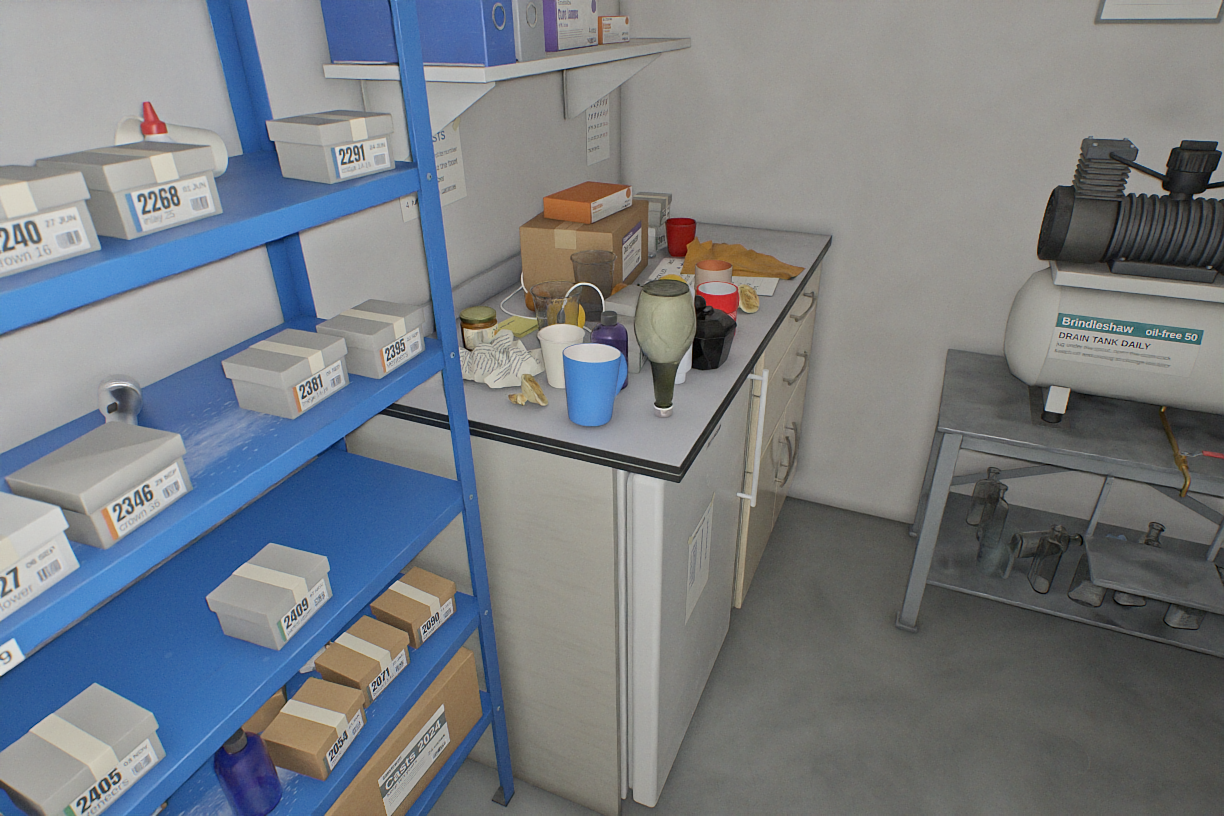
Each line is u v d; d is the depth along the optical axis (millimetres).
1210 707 1756
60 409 882
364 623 1189
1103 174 1504
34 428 860
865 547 2284
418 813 1239
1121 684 1818
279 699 1072
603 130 2074
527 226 1588
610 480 1120
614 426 1156
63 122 828
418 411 1219
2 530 597
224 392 946
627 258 1666
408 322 1000
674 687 1462
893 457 2302
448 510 1145
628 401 1228
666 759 1521
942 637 1959
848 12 1817
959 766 1631
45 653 897
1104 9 1617
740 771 1628
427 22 1044
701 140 2101
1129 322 1545
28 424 853
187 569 1027
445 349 1053
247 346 1073
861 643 1945
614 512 1154
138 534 693
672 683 1439
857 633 1976
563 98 1838
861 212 2015
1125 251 1544
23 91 787
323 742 998
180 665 878
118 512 679
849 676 1851
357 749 1061
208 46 967
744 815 1540
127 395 864
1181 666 1864
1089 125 1725
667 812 1548
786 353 1828
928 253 1993
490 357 1275
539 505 1207
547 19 1316
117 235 660
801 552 2267
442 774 1300
